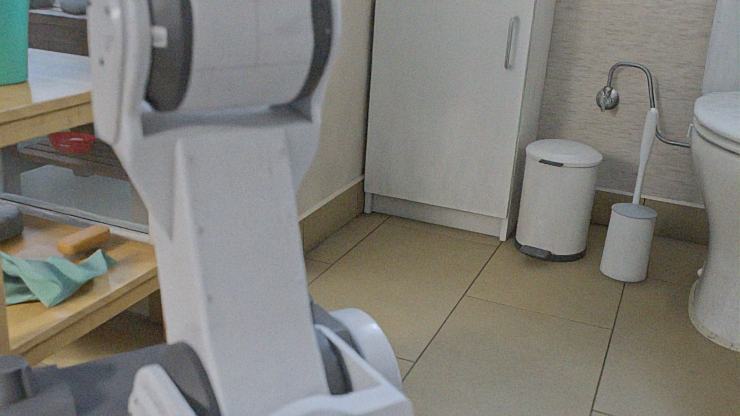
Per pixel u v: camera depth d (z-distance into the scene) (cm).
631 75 194.3
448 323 150.4
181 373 66.8
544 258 176.5
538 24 179.3
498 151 184.3
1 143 93.2
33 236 134.8
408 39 184.7
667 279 176.8
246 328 67.9
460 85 183.1
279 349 69.1
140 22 57.8
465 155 187.7
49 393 84.8
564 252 181.4
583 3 193.7
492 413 123.2
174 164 66.3
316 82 67.5
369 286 163.6
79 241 125.7
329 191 185.0
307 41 64.0
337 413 63.0
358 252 180.1
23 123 95.8
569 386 132.0
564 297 164.5
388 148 195.1
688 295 169.4
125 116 62.9
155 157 65.0
